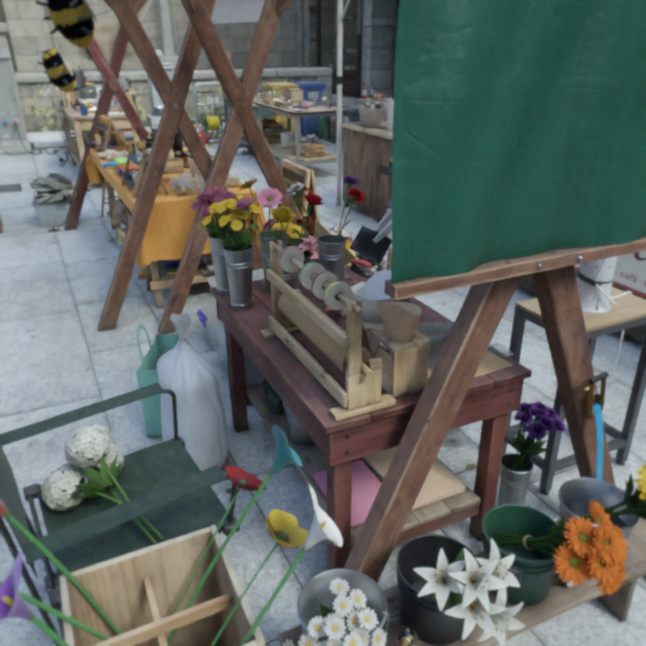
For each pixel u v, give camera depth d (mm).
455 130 1308
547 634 1954
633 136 1552
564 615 2017
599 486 1994
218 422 2553
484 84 1311
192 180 4099
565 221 1589
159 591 1276
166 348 3105
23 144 9804
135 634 1103
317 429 1851
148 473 2043
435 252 1426
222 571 1234
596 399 1989
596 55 1421
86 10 3501
